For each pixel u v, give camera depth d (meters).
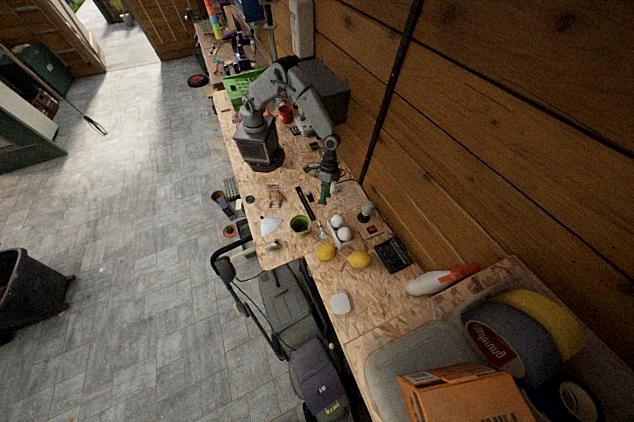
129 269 1.768
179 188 2.256
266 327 1.503
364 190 0.978
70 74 3.672
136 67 3.966
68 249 1.886
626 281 0.305
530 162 0.359
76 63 3.642
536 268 0.411
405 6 0.471
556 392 0.267
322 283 0.748
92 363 1.411
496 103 0.375
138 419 1.251
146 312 1.578
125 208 2.125
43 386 1.349
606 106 0.265
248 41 2.110
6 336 1.457
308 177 1.032
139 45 4.583
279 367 1.372
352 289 0.734
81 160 2.547
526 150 0.358
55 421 1.255
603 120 0.271
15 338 1.505
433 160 0.553
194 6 3.652
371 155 0.832
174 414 1.259
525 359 0.253
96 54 3.739
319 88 0.811
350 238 0.816
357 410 1.201
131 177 2.365
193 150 2.596
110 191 2.258
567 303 0.383
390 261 0.767
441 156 0.525
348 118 0.902
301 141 1.186
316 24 0.872
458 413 0.197
